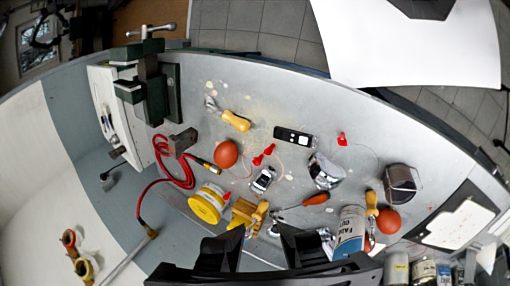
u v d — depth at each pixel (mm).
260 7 922
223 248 104
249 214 467
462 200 183
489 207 126
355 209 323
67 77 480
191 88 381
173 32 1308
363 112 243
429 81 205
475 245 166
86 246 372
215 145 443
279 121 325
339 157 304
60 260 239
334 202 363
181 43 1213
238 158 428
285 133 318
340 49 270
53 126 478
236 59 295
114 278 335
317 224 429
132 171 785
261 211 431
